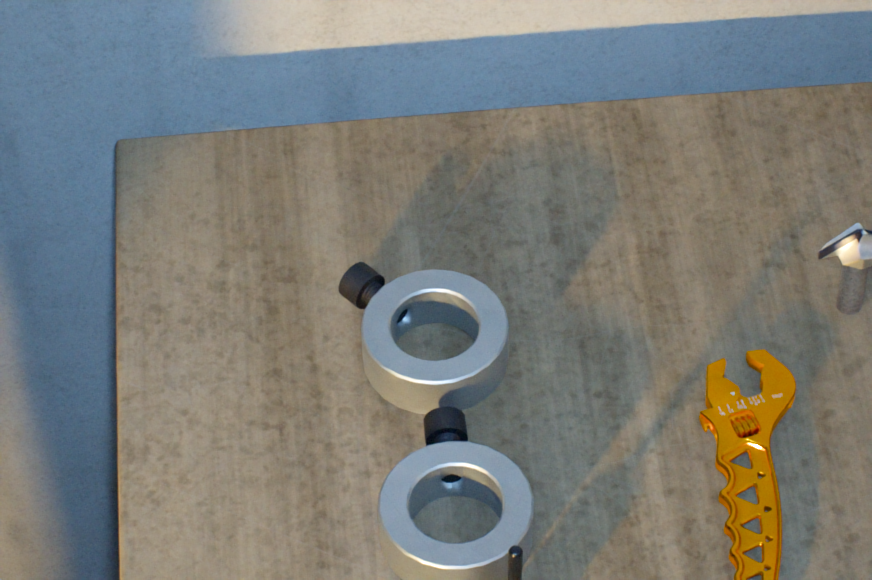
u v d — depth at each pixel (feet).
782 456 3.450
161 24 4.030
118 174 3.851
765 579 3.289
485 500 3.399
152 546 3.371
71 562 5.269
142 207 3.801
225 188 3.824
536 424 3.500
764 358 3.534
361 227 3.762
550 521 3.386
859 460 3.442
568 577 3.322
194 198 3.811
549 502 3.408
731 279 3.675
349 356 3.592
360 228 3.761
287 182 3.829
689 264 3.697
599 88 4.249
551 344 3.599
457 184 3.818
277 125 4.248
